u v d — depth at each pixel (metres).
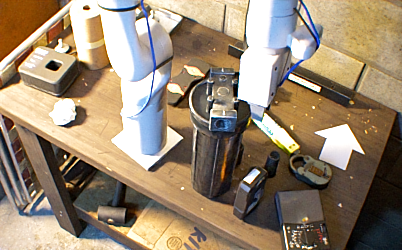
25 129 1.259
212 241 1.548
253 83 0.697
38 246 1.794
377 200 1.485
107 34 0.789
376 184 1.432
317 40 0.650
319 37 0.665
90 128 1.121
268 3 0.623
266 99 0.704
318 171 1.030
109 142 1.098
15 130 1.395
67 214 1.643
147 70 0.823
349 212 0.999
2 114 1.279
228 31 1.309
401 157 1.285
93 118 1.138
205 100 0.816
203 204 1.009
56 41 1.297
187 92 1.188
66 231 1.834
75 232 1.774
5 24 1.419
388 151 1.298
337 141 1.107
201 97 0.820
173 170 1.057
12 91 1.189
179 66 1.240
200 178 0.959
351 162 1.074
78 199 1.649
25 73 1.148
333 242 0.959
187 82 1.178
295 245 0.913
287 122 1.138
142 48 0.799
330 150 1.091
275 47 0.666
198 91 0.828
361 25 1.048
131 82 0.855
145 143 1.030
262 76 0.680
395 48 1.037
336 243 0.957
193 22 1.344
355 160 1.078
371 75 1.140
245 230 0.975
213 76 0.811
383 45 1.052
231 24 1.283
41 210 1.884
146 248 1.561
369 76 1.146
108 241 1.814
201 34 1.314
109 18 0.752
